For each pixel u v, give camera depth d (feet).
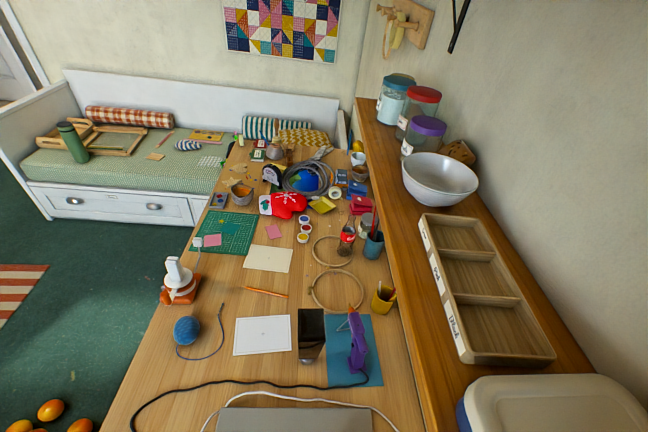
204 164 6.098
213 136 7.000
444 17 2.336
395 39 3.048
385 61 4.174
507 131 1.500
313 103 6.935
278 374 2.325
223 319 2.609
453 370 0.920
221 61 6.395
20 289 5.104
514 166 1.432
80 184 5.820
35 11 5.710
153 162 5.945
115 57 6.290
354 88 6.856
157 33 6.010
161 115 6.743
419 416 2.224
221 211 3.640
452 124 2.084
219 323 2.577
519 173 1.395
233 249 3.207
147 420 2.006
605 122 1.005
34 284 5.204
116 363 4.439
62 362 4.362
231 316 2.639
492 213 1.574
